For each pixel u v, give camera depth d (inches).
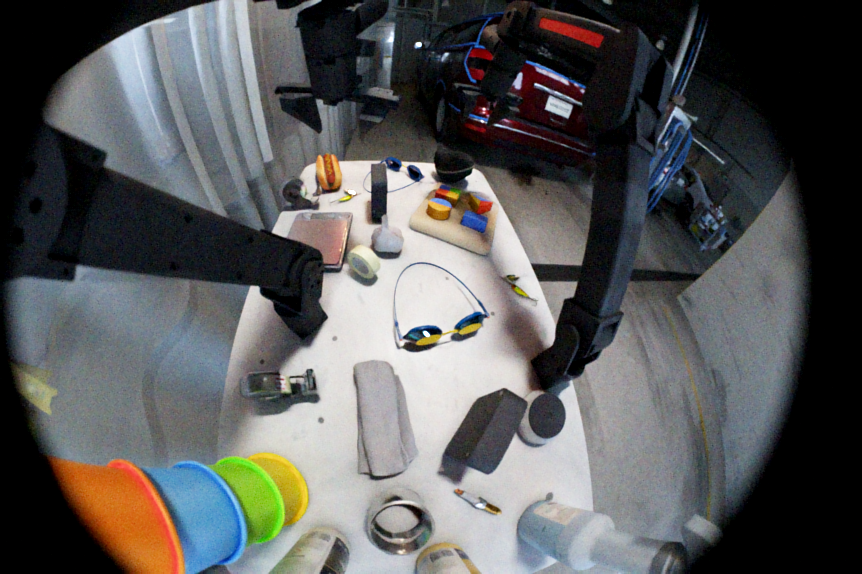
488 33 9.87
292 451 8.65
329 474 8.28
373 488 8.12
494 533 6.67
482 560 5.69
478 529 6.88
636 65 2.95
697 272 76.39
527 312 14.61
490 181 82.77
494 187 80.22
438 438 9.84
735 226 102.47
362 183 21.84
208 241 4.55
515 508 7.46
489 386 11.58
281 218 18.04
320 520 6.74
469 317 12.25
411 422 10.26
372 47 8.15
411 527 6.99
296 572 2.84
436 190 21.54
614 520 18.90
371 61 156.00
